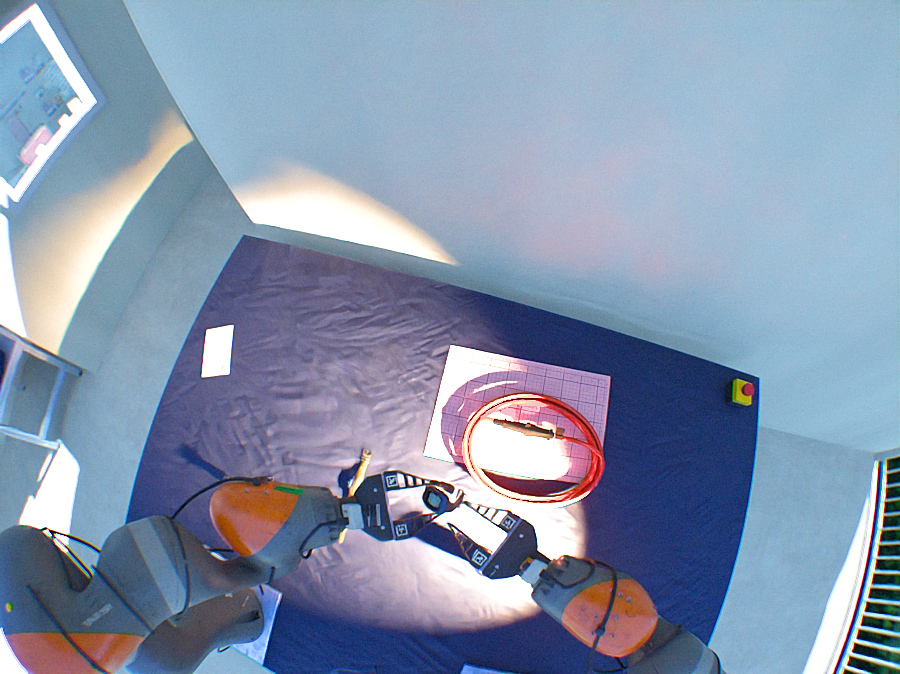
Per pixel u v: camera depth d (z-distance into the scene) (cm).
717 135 45.8
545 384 94.8
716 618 64.8
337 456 87.7
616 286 96.8
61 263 126.8
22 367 167.8
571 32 40.4
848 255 49.0
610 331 100.7
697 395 92.5
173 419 89.8
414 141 71.2
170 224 218.3
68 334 142.0
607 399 92.8
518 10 39.4
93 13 69.7
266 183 97.9
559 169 67.3
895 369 66.3
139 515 76.0
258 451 87.4
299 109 67.8
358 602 72.3
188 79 59.7
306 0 41.6
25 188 82.9
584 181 67.9
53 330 128.4
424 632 69.4
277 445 88.3
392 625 70.0
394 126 68.3
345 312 103.6
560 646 66.8
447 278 122.7
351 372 96.6
